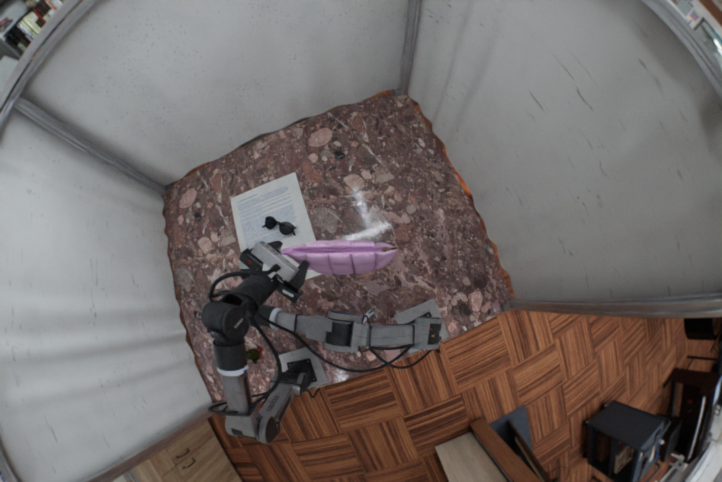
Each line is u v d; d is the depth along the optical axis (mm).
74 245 424
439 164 942
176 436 484
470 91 632
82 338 364
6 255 169
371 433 1494
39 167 293
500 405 1485
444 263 865
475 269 856
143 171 810
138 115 573
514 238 737
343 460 1446
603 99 256
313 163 961
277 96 828
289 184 947
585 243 426
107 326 476
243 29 504
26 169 240
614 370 1429
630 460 758
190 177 981
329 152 968
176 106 627
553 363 1520
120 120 532
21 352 150
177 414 575
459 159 869
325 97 932
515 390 1502
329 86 886
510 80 455
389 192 925
